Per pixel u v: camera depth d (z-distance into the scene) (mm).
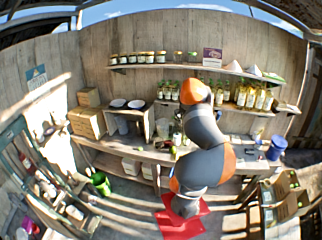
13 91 589
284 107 1049
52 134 1029
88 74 1571
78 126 1408
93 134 1364
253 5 796
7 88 504
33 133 893
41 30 1089
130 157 1320
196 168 390
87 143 1430
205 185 398
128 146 1348
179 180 416
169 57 1265
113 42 1288
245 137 1427
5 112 509
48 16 737
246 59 1079
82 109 1426
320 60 1747
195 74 1153
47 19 819
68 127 1449
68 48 1210
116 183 1873
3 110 481
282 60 944
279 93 1123
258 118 1339
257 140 1272
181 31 1105
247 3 808
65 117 1386
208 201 1613
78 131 1457
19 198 491
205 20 996
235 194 1441
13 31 399
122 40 1260
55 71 1112
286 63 939
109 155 2093
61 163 1301
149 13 1060
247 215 1175
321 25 368
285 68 970
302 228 642
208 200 1627
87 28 1232
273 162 1092
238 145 1322
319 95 1439
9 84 521
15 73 570
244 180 1837
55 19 944
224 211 1434
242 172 1090
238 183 1584
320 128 1712
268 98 1011
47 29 1189
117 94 1622
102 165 1895
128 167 1697
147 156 1238
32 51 709
